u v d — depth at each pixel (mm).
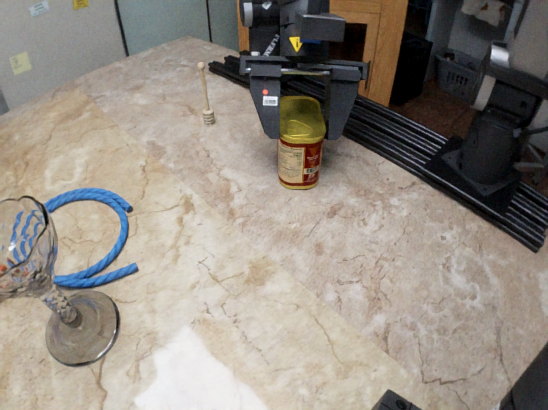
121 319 318
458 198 415
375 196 430
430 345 289
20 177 483
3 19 930
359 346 295
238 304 330
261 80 367
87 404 257
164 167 481
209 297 336
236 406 261
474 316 305
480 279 335
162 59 780
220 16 1747
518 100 311
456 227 389
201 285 346
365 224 398
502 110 330
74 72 1265
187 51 808
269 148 505
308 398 264
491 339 285
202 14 1637
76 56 1232
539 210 376
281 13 350
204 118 544
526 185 410
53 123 596
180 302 333
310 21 280
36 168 497
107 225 406
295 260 366
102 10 1195
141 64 767
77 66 1260
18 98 1142
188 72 712
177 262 367
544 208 392
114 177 470
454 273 343
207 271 358
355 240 382
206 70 714
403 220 400
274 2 532
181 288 344
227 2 1721
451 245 370
